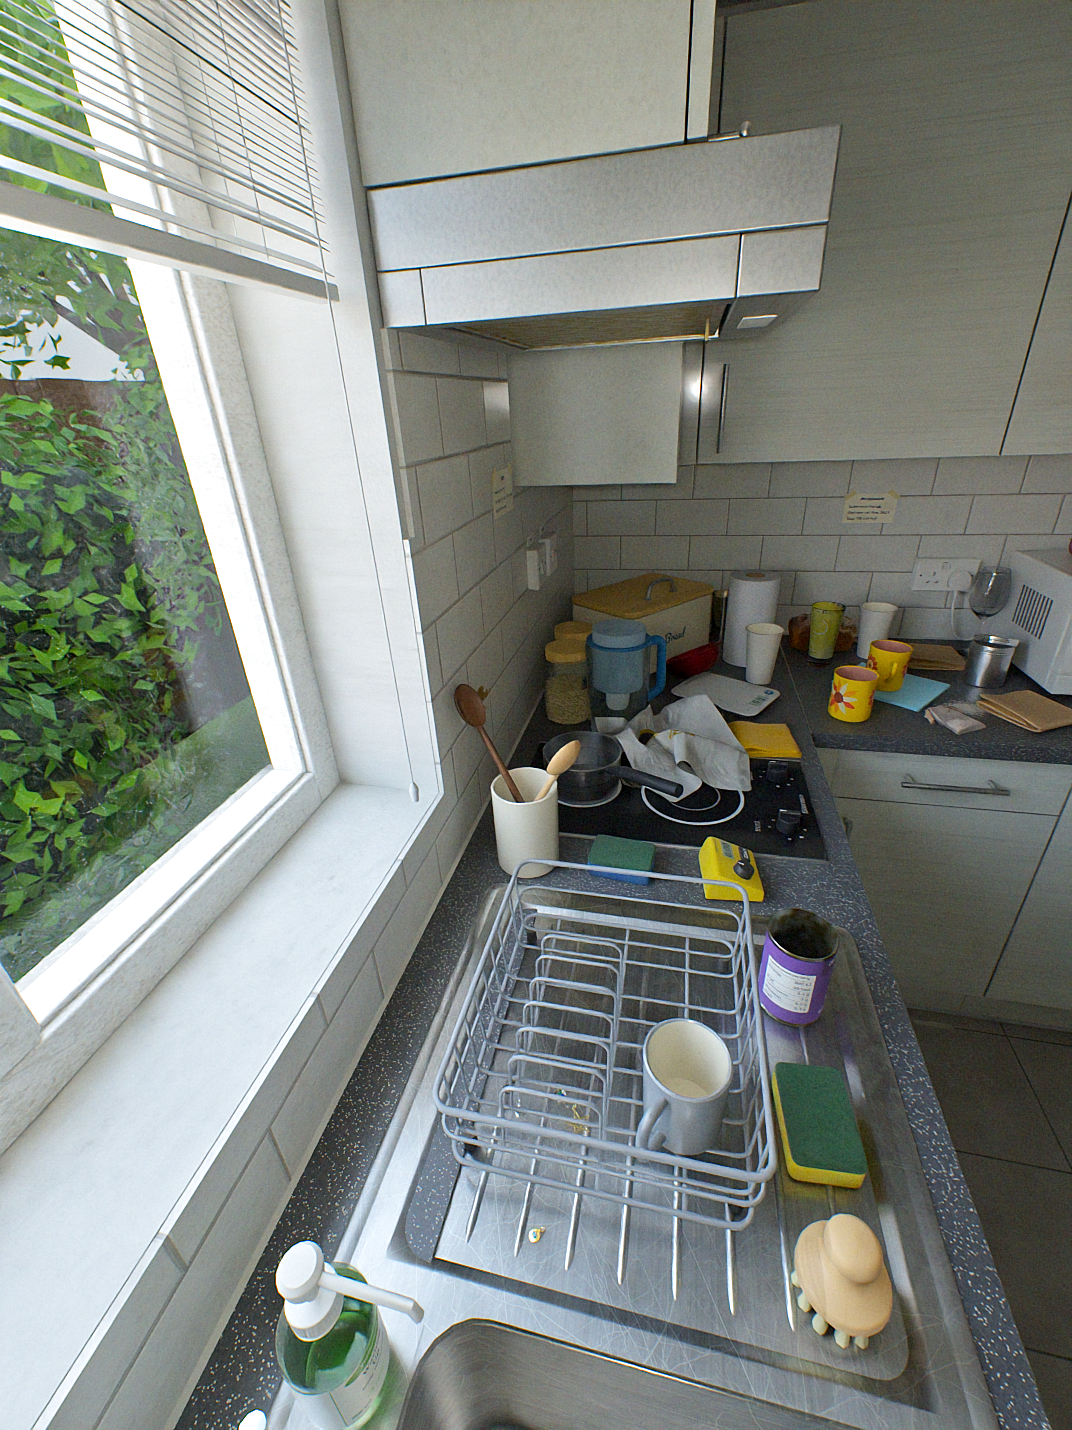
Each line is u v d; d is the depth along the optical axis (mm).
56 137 355
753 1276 502
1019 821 1315
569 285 599
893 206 1101
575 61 524
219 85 572
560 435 1107
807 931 716
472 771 1026
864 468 1574
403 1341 472
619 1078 654
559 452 1121
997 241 1091
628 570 1830
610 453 1102
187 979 621
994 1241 1229
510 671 1224
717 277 570
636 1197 556
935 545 1617
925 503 1579
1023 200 1060
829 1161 544
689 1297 492
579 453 1114
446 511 846
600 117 537
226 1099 510
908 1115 603
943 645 1676
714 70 1074
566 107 539
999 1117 1435
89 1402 374
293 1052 564
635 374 1037
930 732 1262
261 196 605
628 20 505
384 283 635
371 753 898
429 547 797
